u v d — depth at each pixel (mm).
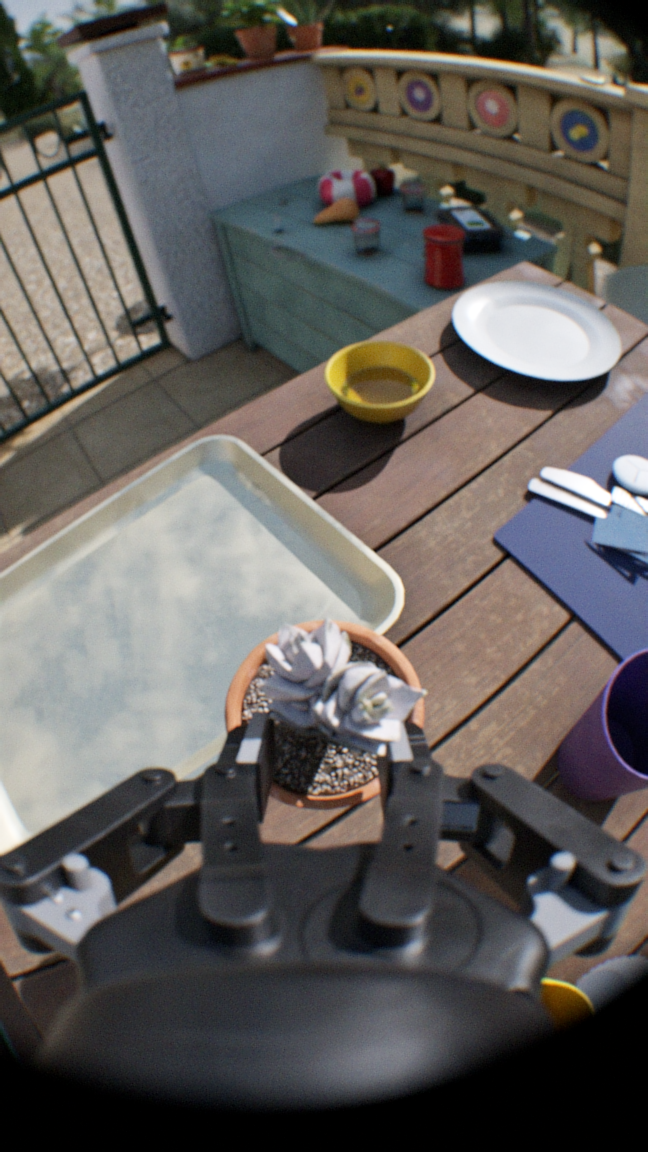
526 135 992
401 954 63
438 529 425
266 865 83
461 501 437
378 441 497
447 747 316
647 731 260
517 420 482
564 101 832
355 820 297
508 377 522
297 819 305
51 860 89
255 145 1513
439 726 326
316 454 501
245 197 1625
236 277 1669
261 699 200
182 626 411
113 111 1211
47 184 1297
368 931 66
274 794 175
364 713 132
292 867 91
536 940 59
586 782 242
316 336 1449
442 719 329
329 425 522
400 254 1138
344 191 1297
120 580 450
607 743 206
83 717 374
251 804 107
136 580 447
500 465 453
